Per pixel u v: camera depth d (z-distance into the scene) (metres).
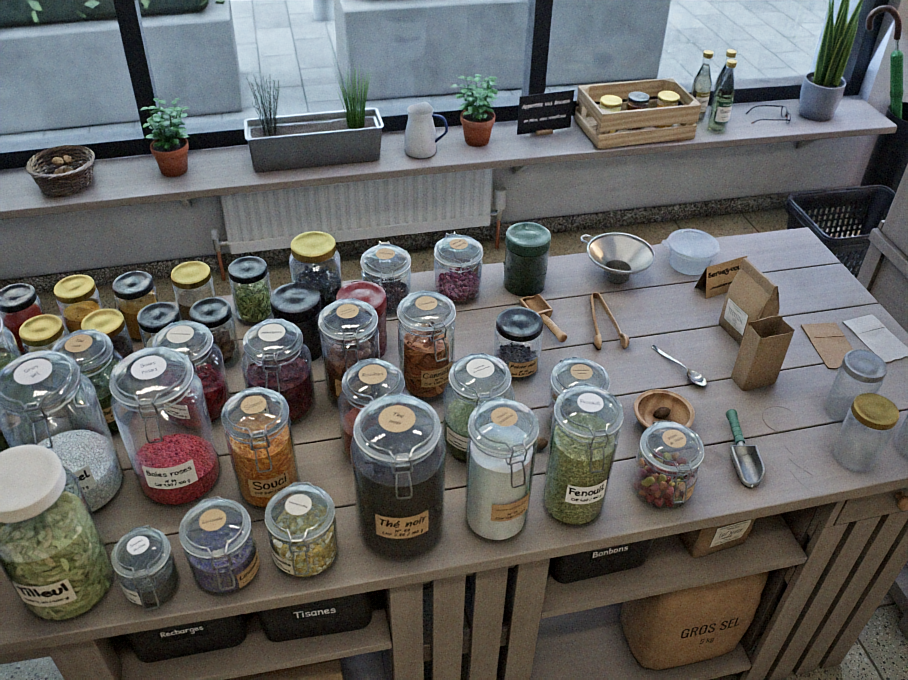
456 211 2.986
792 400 1.519
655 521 1.311
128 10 2.452
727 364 1.588
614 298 1.731
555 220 3.223
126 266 2.929
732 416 1.447
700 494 1.353
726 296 1.633
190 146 2.773
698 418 1.480
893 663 1.944
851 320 1.688
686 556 1.554
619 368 1.573
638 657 1.793
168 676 1.354
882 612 2.047
